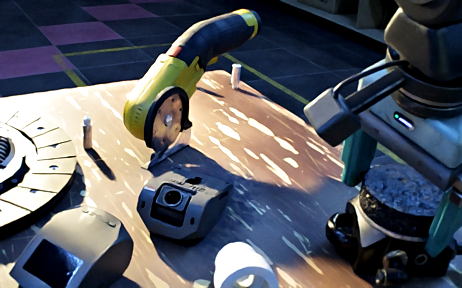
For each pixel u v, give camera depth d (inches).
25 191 19.25
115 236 15.96
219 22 25.12
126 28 156.84
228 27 25.39
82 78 118.07
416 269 17.26
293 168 23.84
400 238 16.59
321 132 12.60
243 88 32.09
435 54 11.85
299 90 122.24
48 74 118.88
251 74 129.03
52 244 15.71
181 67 23.03
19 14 165.50
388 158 95.35
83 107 27.83
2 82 112.80
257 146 25.48
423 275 17.37
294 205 21.15
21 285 15.01
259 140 26.06
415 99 13.27
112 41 144.29
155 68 23.19
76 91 29.68
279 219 20.20
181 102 23.31
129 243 16.39
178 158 23.82
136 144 24.66
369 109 15.30
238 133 26.56
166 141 23.27
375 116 15.27
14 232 17.97
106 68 124.88
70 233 16.00
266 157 24.55
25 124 24.11
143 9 179.60
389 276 16.03
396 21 12.75
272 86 122.97
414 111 13.46
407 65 13.06
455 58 11.93
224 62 135.35
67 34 147.77
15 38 141.96
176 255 17.82
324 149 25.77
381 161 94.07
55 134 23.49
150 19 168.10
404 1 11.99
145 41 146.30
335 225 18.12
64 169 20.92
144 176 22.21
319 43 159.98
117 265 16.15
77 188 20.92
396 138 14.83
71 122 26.13
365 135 17.11
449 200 14.36
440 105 13.03
